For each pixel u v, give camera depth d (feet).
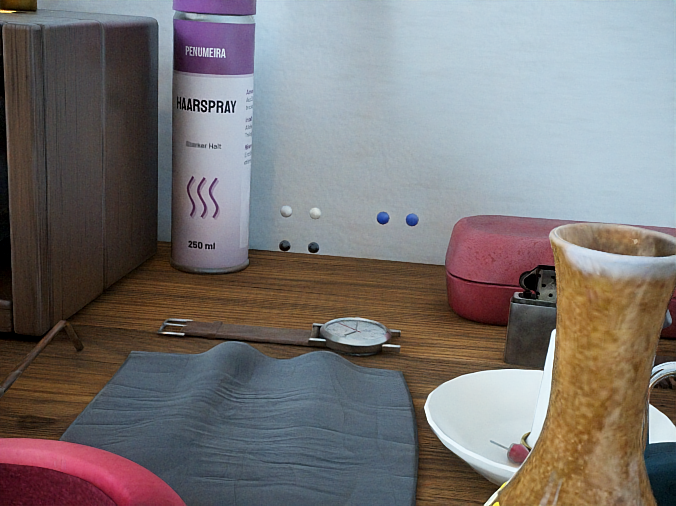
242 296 1.906
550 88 2.155
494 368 1.618
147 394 1.422
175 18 1.924
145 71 1.917
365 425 1.364
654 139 2.162
